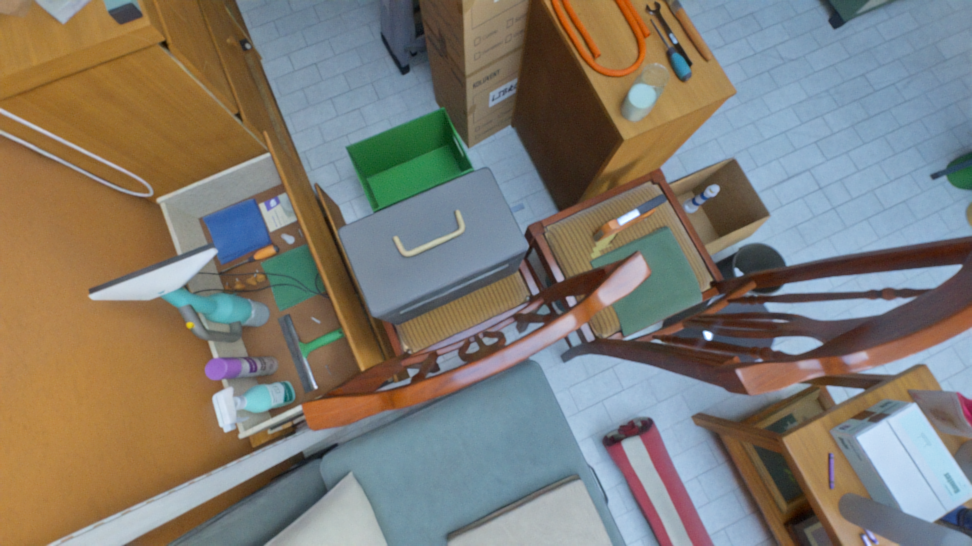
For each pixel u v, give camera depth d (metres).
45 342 0.645
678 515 1.097
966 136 1.456
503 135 1.446
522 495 0.825
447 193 0.695
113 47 0.652
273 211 1.064
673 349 0.538
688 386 1.284
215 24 1.019
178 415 0.842
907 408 0.809
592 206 0.944
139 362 0.805
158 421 0.787
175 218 0.961
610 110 0.820
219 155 0.979
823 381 1.125
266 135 0.912
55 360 0.647
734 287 0.849
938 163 1.435
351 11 1.539
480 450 0.840
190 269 0.711
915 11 1.555
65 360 0.663
